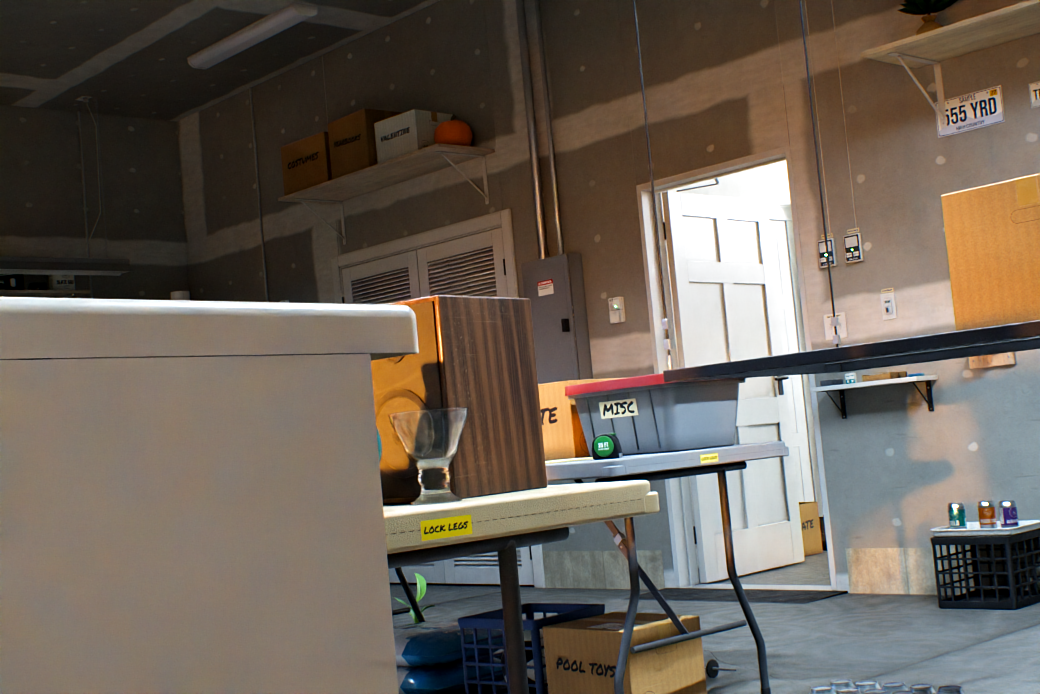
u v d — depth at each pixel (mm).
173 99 10043
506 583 1821
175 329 386
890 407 6188
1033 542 5713
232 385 398
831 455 6418
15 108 9828
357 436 431
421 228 8553
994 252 2937
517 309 1920
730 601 6451
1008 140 5760
